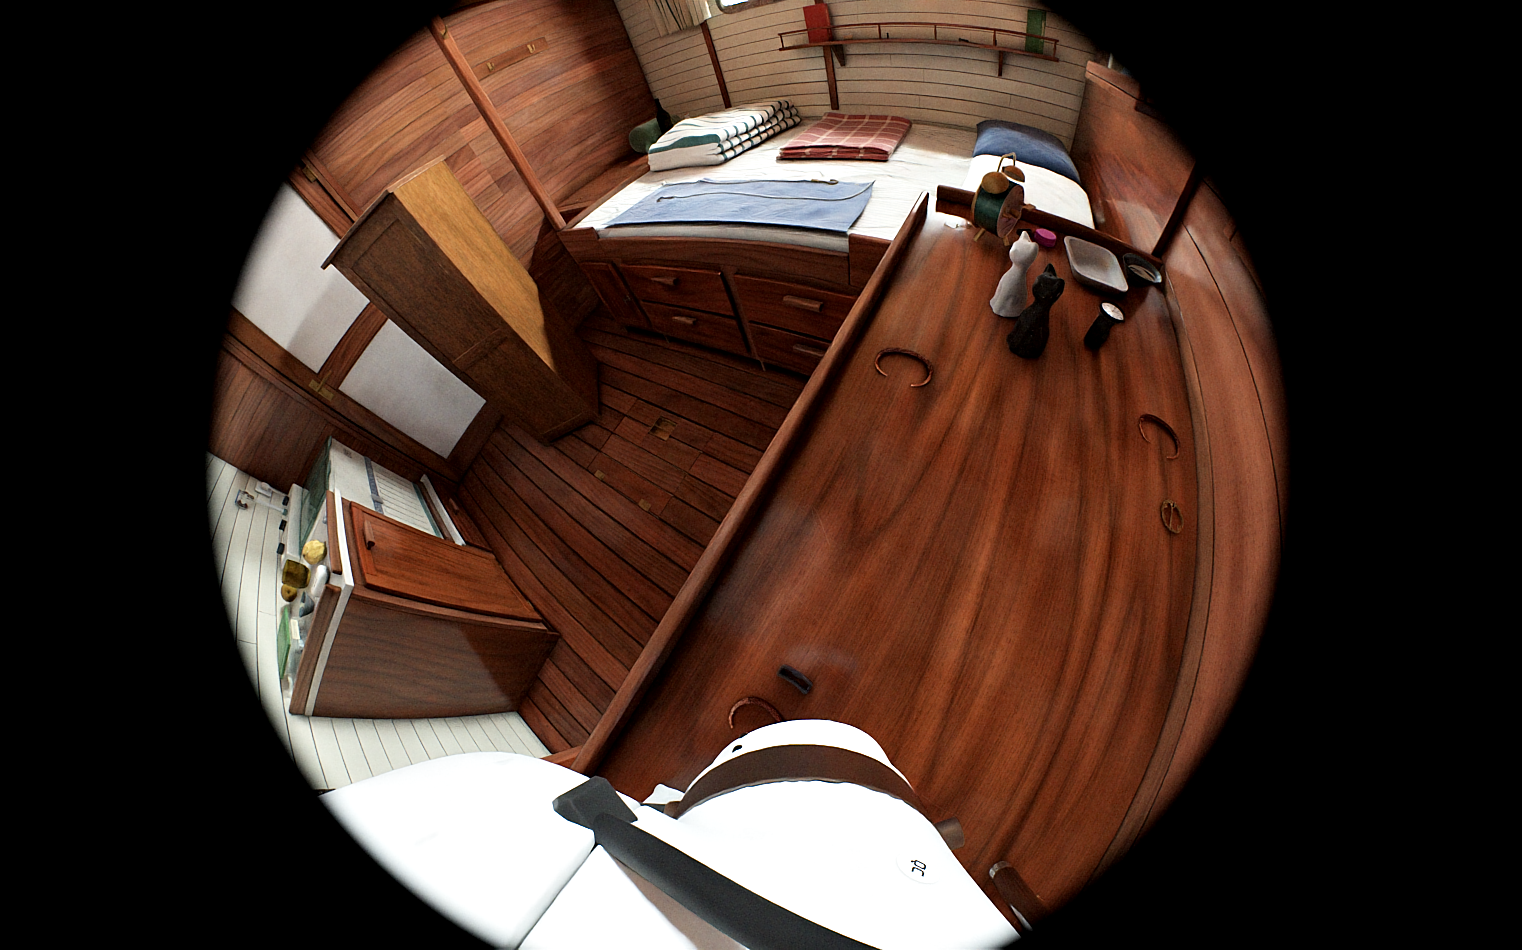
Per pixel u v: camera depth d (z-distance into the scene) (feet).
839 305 3.099
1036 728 0.628
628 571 4.220
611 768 0.837
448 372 4.991
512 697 3.490
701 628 0.997
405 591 2.162
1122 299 1.120
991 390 1.107
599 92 4.512
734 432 4.766
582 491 4.958
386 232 2.040
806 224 2.708
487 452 6.026
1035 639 0.741
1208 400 0.710
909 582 0.917
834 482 1.107
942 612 0.855
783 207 3.004
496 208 4.385
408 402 4.496
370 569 1.963
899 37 2.797
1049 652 0.711
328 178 1.880
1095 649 0.662
